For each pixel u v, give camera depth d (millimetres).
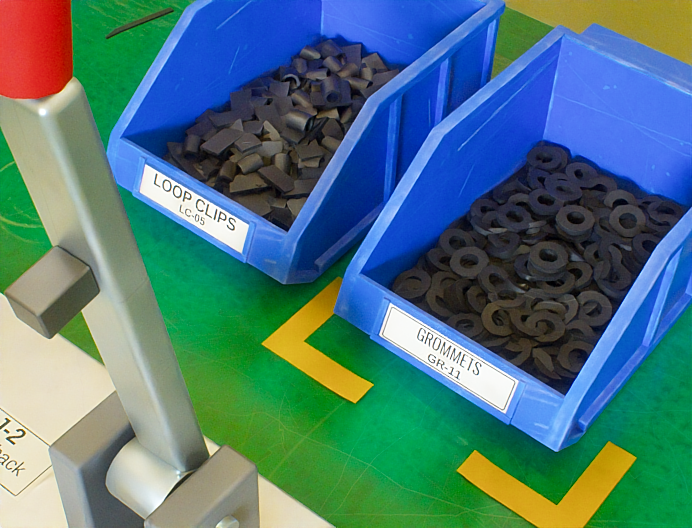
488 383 435
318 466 440
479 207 513
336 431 452
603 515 430
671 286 449
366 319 461
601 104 516
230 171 517
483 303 473
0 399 439
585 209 497
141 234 522
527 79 500
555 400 422
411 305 449
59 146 238
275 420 454
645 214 511
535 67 500
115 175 517
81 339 479
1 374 447
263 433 450
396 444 448
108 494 371
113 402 366
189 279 504
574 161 545
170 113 531
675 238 424
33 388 443
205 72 538
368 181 505
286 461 442
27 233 520
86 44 617
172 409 328
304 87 562
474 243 499
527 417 430
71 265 274
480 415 459
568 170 527
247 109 547
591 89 515
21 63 224
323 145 530
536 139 543
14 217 526
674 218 505
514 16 647
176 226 526
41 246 515
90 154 247
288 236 472
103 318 296
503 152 518
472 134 481
